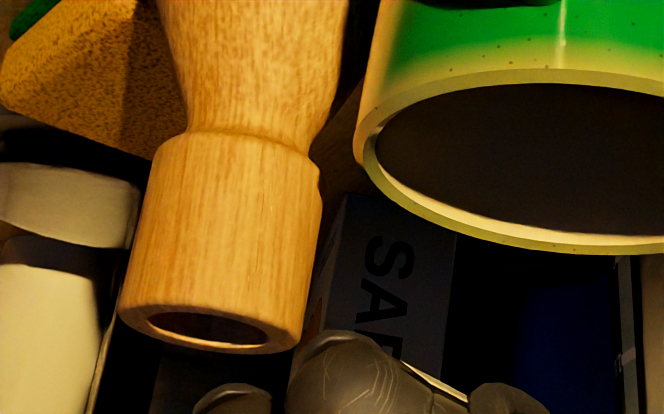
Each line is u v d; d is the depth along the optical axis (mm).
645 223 241
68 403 554
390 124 225
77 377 561
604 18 180
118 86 341
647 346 323
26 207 473
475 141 247
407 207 233
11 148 438
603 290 516
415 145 235
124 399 511
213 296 216
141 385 514
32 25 365
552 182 249
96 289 584
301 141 242
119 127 367
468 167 245
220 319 244
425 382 171
